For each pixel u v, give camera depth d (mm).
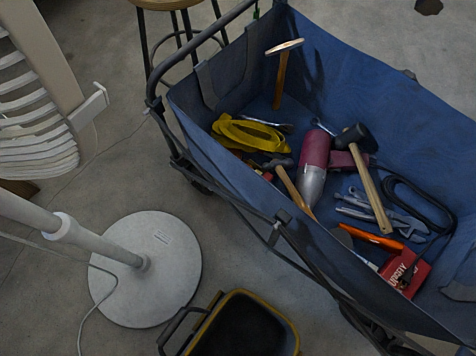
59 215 548
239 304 1015
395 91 755
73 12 1586
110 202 1173
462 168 773
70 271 1073
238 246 1103
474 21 1533
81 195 1185
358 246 856
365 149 975
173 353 971
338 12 1566
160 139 1279
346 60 799
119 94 1373
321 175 860
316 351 969
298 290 1042
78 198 1180
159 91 1377
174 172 1219
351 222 884
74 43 1499
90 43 1498
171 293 1009
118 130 1299
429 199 886
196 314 1015
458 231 845
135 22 1551
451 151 764
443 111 703
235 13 716
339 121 972
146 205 1167
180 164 985
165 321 992
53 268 1077
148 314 988
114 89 1385
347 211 861
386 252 849
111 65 1441
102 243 695
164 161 1239
